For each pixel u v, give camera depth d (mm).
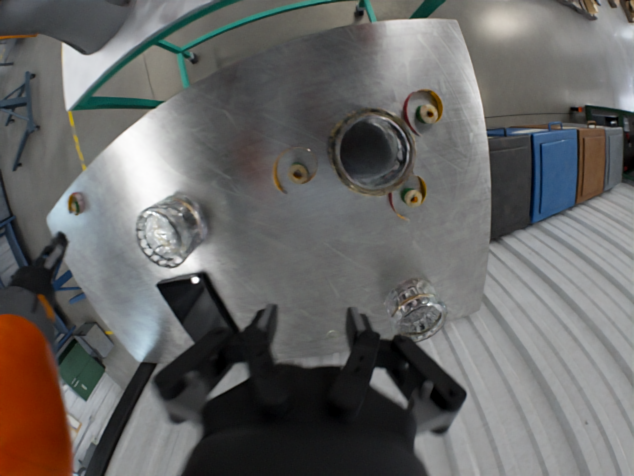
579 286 380
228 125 347
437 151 353
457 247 433
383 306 503
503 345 414
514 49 770
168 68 966
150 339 620
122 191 398
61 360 1874
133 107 543
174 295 493
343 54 292
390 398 75
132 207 415
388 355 114
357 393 69
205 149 365
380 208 404
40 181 1232
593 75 578
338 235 430
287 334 552
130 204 412
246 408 67
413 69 294
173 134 351
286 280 478
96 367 2493
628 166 479
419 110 312
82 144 1128
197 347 99
